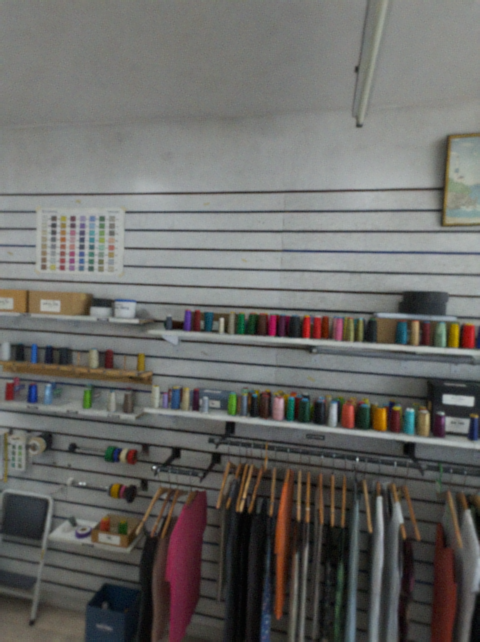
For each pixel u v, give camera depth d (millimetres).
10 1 1381
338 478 2050
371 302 1987
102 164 2269
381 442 1999
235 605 1929
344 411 1816
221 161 2123
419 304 1755
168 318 1983
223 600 2220
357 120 1673
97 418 2331
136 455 2168
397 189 1958
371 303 1987
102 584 2359
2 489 2484
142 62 1680
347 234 2000
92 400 2269
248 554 1849
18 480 2458
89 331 2323
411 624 2000
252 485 2147
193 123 2149
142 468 2281
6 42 1601
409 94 1832
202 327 2044
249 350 2126
